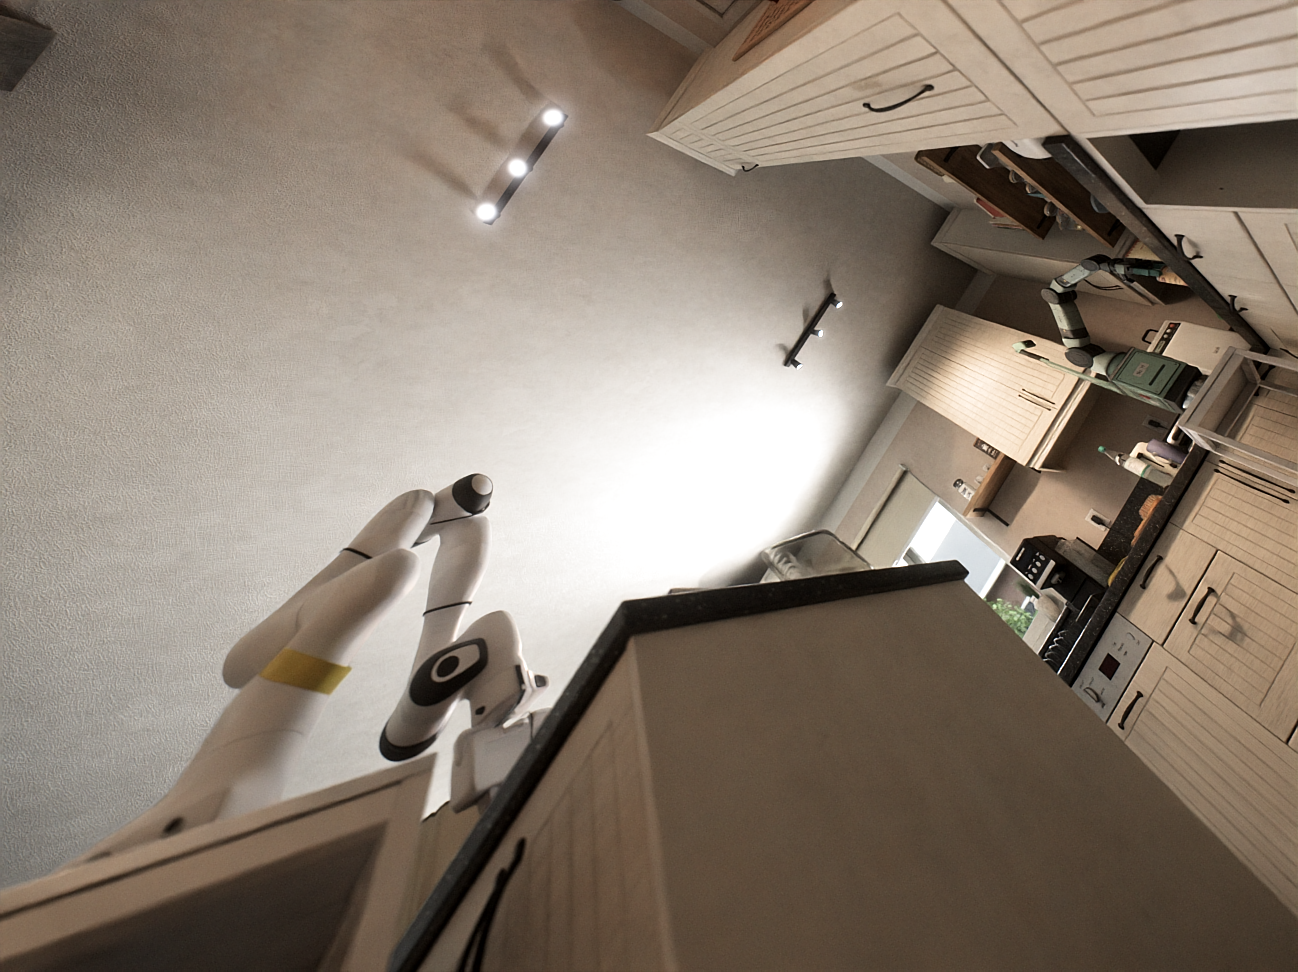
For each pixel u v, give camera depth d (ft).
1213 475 4.849
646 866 1.122
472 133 5.361
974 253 8.865
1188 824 1.735
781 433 9.159
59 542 4.619
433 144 5.212
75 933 0.977
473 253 5.698
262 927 1.259
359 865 1.351
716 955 0.987
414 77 4.974
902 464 9.551
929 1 1.584
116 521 4.782
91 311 4.306
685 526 8.597
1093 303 8.368
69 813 5.255
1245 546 4.421
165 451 4.818
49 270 4.119
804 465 9.752
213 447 4.997
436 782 7.489
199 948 1.192
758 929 1.048
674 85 6.325
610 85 5.935
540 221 5.969
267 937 1.273
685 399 7.822
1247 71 1.375
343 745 6.580
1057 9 1.411
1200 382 4.499
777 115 3.421
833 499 10.531
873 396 10.246
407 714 2.081
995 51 1.721
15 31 3.550
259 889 1.226
